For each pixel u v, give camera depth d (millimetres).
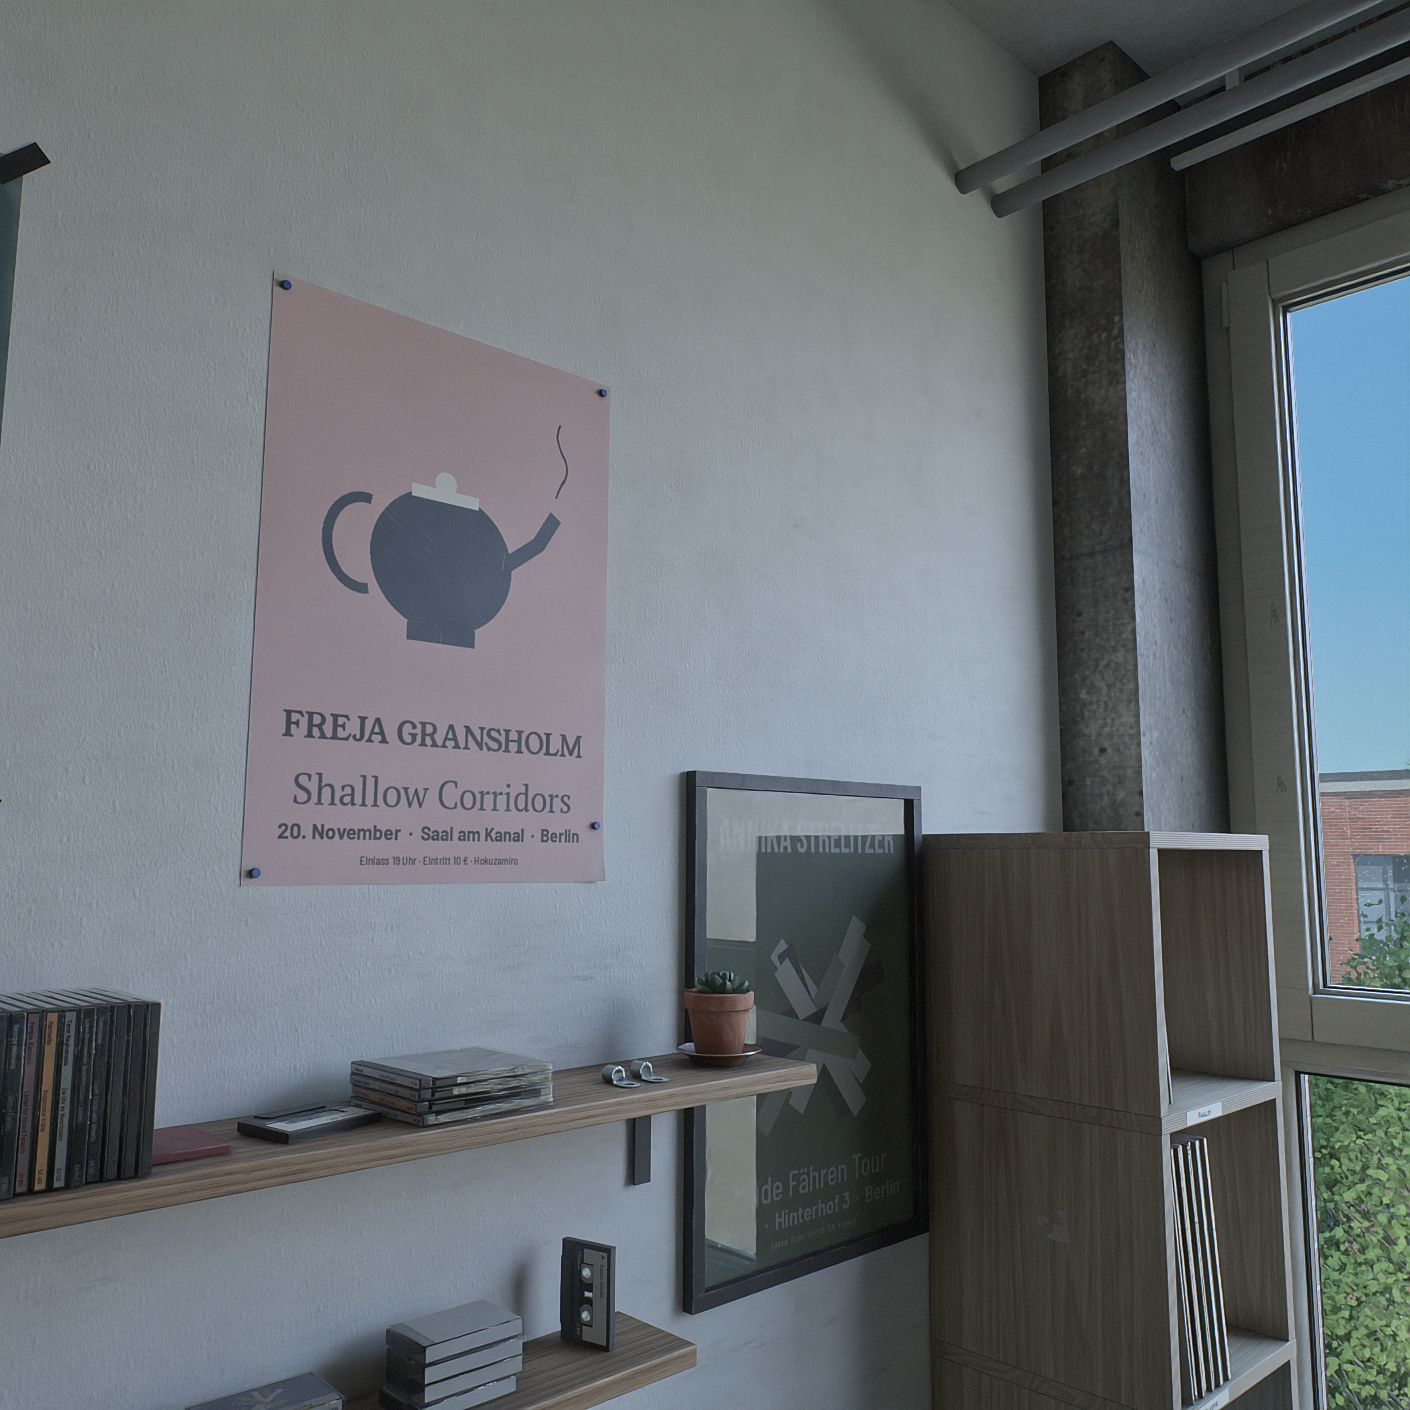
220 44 1156
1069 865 1626
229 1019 1078
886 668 1790
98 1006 863
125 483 1058
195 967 1062
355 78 1255
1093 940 1591
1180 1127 1535
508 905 1293
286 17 1207
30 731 988
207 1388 1037
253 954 1099
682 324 1558
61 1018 847
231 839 1094
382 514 1230
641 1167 1375
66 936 993
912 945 1753
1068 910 1621
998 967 1691
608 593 1430
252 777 1112
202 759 1083
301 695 1152
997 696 1991
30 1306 951
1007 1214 1645
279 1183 927
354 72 1255
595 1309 1239
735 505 1596
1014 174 2186
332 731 1171
